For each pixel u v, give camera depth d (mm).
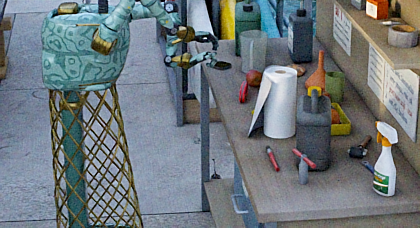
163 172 5470
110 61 3943
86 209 4263
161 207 5077
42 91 6668
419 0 3247
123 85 6769
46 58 3944
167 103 6449
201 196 5020
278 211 3111
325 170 3392
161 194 5216
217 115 6134
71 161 4082
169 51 4125
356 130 3720
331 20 4487
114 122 6149
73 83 3955
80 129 4116
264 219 3110
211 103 5349
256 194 3224
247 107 3944
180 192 5238
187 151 5734
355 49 4099
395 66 2982
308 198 3194
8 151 5736
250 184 3293
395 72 3532
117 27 3785
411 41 3123
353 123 3785
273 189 3257
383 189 3192
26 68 7115
